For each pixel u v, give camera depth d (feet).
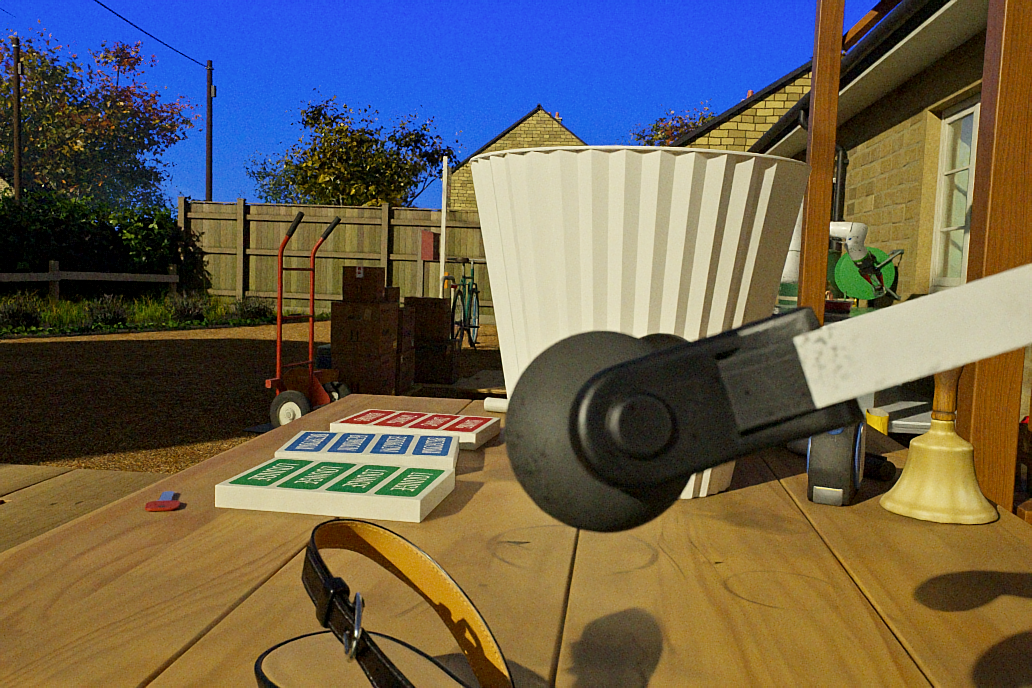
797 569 1.907
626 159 2.205
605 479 0.551
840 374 0.556
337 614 1.009
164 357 28.849
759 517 2.305
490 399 3.788
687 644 1.501
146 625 1.502
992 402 6.844
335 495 2.168
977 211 6.937
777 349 0.562
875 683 1.386
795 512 2.367
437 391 23.338
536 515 2.245
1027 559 2.043
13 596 1.610
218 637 1.464
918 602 1.741
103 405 19.443
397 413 3.354
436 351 24.358
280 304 16.691
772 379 0.563
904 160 23.410
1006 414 6.840
